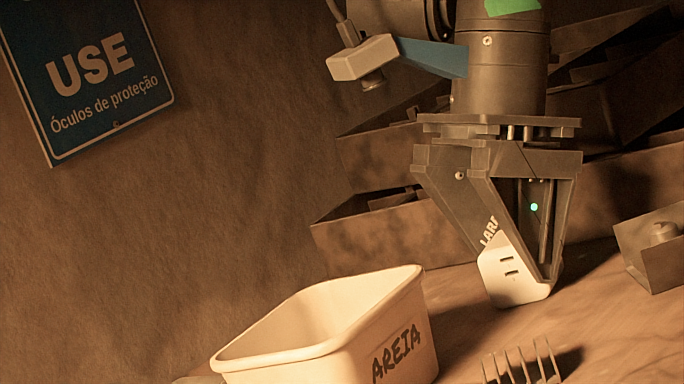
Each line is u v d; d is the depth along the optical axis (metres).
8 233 1.044
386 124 1.292
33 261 1.058
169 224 1.160
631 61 1.152
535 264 0.965
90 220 1.101
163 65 1.166
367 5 0.980
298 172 1.278
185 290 1.167
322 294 0.961
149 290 1.138
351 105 1.340
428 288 1.121
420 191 1.245
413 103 1.316
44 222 1.069
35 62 1.071
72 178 1.092
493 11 0.943
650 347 0.830
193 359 1.166
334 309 0.960
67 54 1.094
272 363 0.844
